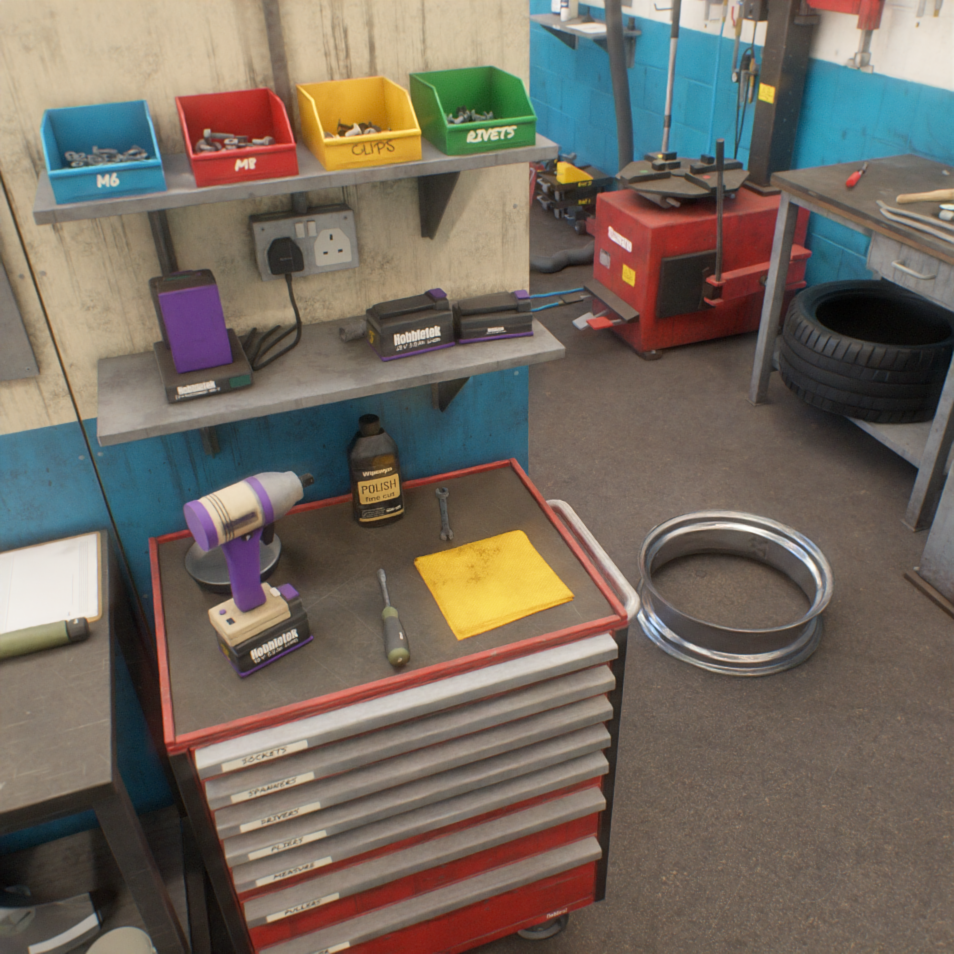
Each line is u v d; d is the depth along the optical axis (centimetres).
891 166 315.9
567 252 488.0
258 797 125.2
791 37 358.5
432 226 137.4
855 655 244.8
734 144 434.0
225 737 117.5
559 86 601.6
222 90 120.8
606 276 408.9
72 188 104.1
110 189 105.5
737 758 217.9
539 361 132.0
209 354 122.3
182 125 110.7
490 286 149.7
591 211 569.6
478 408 161.8
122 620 155.5
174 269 130.7
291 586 128.5
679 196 361.7
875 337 352.7
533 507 155.2
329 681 123.1
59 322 129.6
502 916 163.5
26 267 124.3
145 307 132.6
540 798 147.9
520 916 165.6
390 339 128.6
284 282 137.6
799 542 262.0
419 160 115.4
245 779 120.1
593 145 573.2
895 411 302.2
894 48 329.9
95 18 111.8
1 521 142.7
